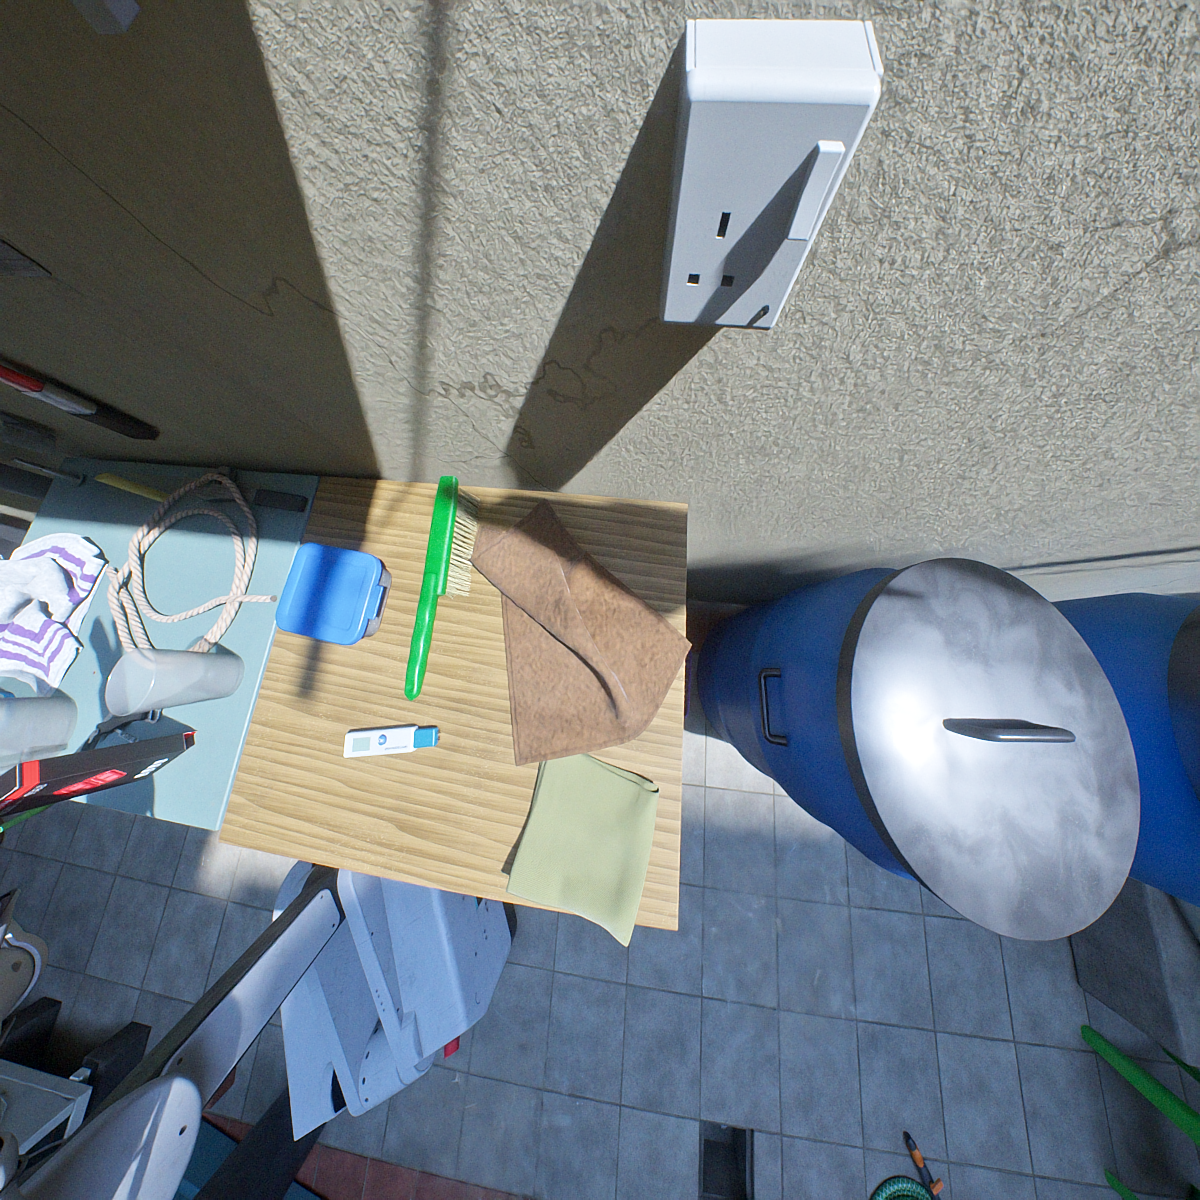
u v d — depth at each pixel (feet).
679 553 1.454
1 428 1.425
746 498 1.476
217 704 1.389
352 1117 3.011
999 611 1.306
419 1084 3.052
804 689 1.588
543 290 0.697
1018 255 0.536
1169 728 1.300
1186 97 0.372
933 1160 2.765
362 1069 2.167
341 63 0.427
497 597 1.445
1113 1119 2.756
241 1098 3.073
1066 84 0.377
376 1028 2.335
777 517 1.622
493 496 1.559
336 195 0.567
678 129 0.400
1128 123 0.396
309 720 1.357
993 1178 2.712
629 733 1.272
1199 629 1.306
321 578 1.338
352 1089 2.112
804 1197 2.749
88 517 1.644
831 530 1.690
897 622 1.324
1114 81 0.370
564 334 0.794
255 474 1.655
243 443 1.475
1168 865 1.350
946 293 0.605
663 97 0.430
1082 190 0.456
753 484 1.355
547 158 0.499
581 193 0.536
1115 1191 2.649
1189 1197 2.615
